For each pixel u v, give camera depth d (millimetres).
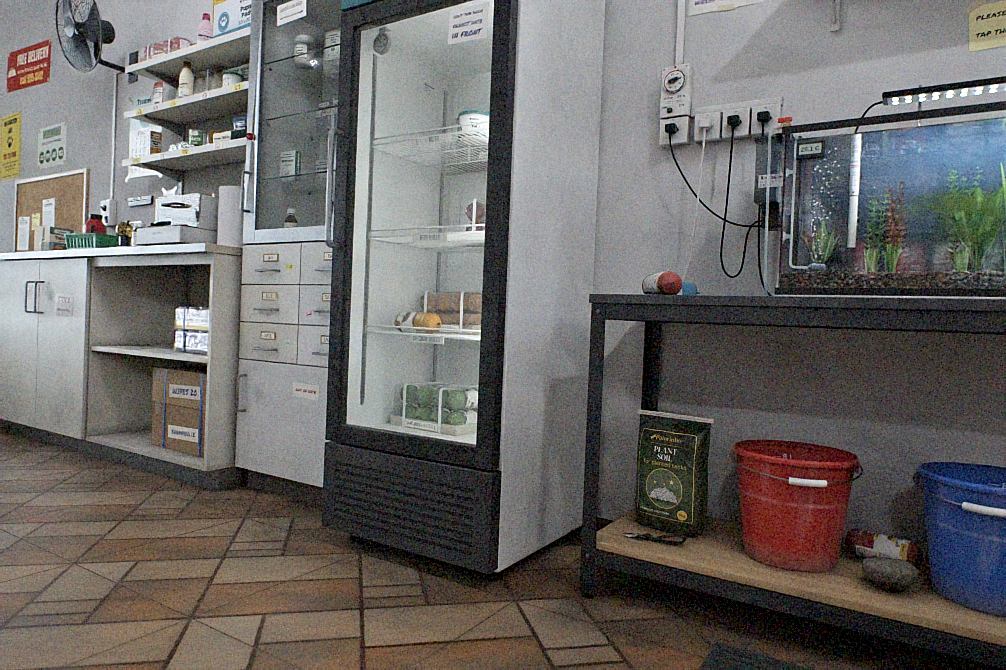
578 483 2002
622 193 2014
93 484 2431
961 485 1270
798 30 1752
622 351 2009
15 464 2683
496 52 1592
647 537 1621
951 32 1571
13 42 4287
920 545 1593
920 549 1470
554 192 1794
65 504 2174
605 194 2044
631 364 1993
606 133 2045
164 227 2502
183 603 1478
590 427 1596
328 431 1888
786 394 1758
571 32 1840
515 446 1674
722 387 1848
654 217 1959
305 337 2244
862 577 1426
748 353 1811
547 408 1812
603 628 1440
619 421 2012
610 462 2026
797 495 1427
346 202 1861
